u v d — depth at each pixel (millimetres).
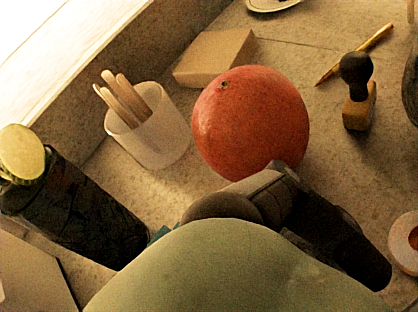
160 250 55
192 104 427
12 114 495
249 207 69
